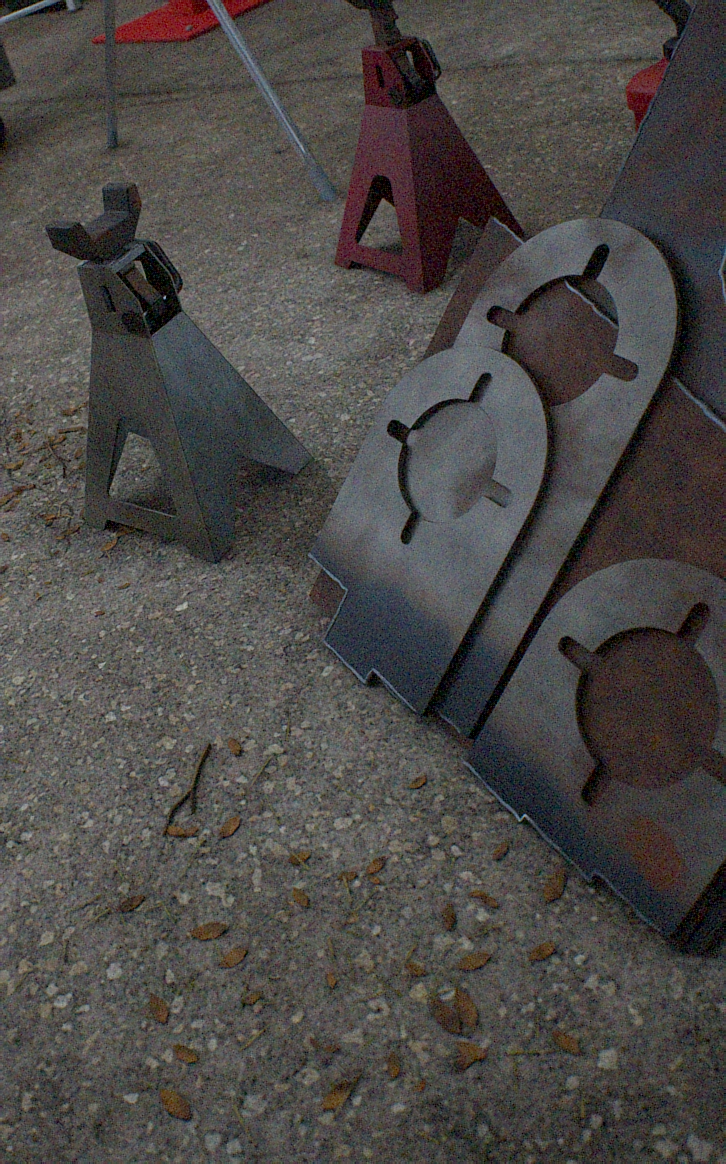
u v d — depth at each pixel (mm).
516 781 632
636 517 610
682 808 541
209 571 904
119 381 913
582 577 632
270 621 831
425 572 721
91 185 1905
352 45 2178
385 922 599
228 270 1419
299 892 630
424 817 648
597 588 615
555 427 665
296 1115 522
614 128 1440
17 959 647
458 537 704
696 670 559
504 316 729
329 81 2011
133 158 1967
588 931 558
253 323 1268
